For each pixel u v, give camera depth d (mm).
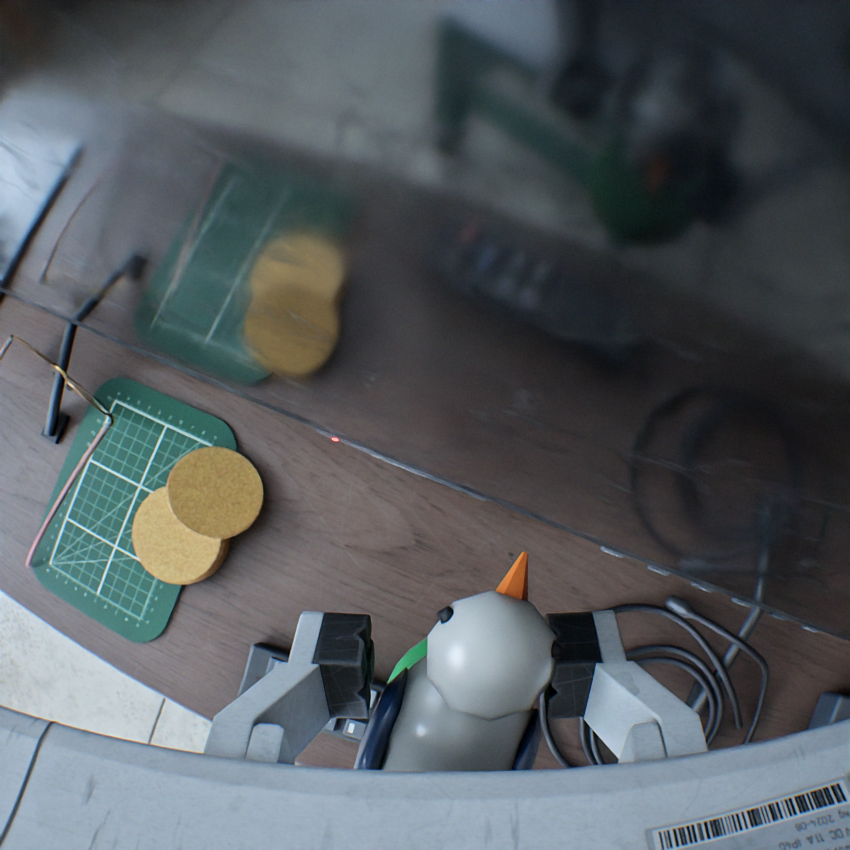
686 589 462
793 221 71
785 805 77
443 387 216
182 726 964
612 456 211
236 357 311
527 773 93
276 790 90
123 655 453
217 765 94
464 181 98
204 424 484
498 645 113
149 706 969
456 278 134
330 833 83
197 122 108
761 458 154
